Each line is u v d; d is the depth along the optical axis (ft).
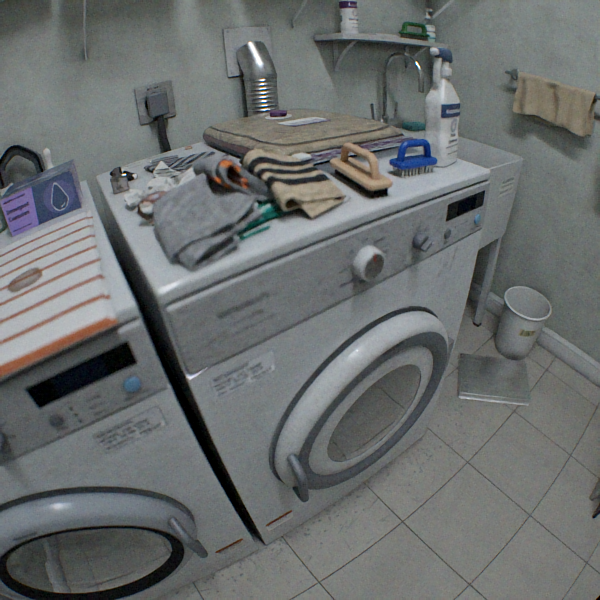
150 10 2.543
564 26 2.693
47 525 1.252
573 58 2.859
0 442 1.025
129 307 1.244
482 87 4.264
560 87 3.069
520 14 3.104
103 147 3.037
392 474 3.810
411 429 3.669
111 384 1.326
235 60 3.301
